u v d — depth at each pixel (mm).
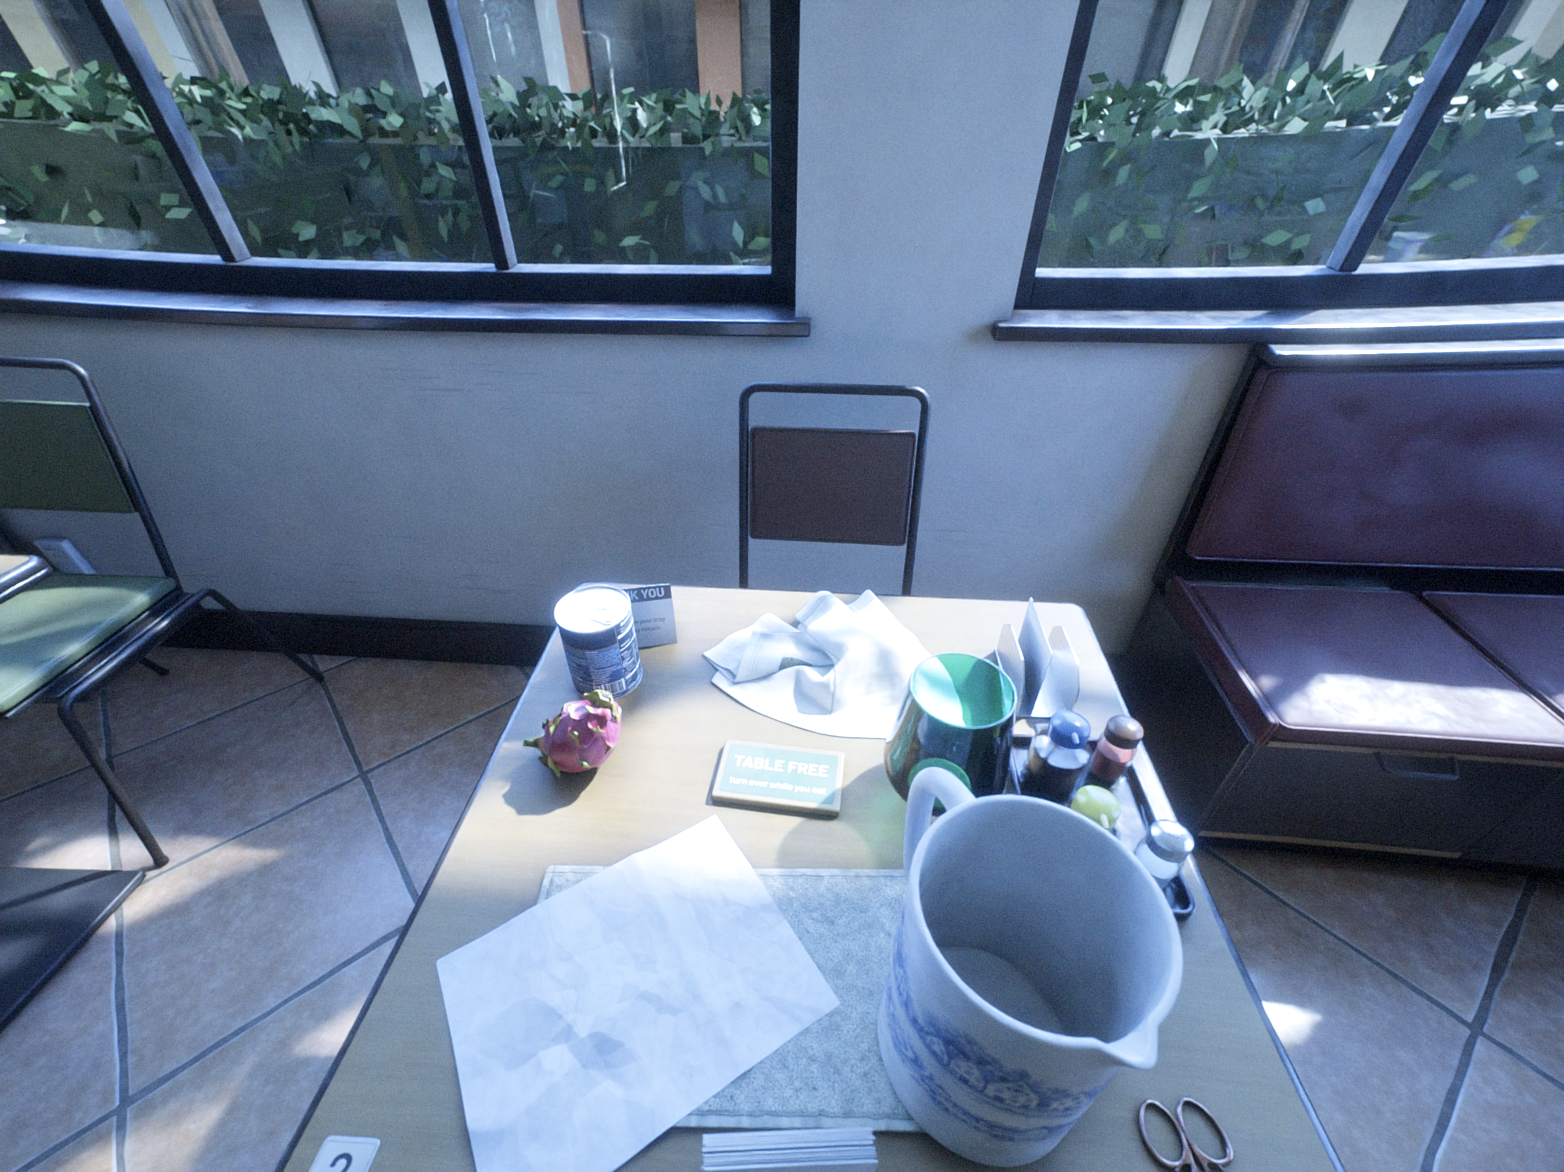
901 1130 491
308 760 1662
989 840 478
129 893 1396
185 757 1675
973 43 1022
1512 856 1325
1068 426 1371
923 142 1100
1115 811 588
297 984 1259
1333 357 1173
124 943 1329
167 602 1474
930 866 464
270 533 1722
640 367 1371
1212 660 1334
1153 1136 493
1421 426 1243
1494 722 1161
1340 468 1294
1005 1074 375
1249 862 1430
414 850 1467
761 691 831
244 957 1300
